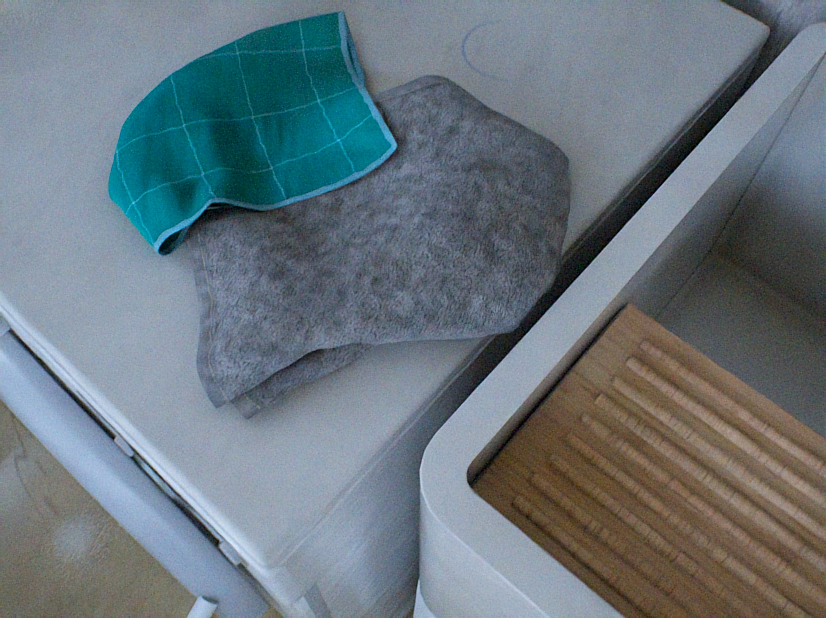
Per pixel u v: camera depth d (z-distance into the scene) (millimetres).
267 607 768
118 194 481
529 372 419
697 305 760
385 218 461
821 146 629
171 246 479
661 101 553
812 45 557
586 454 433
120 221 490
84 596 1174
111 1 598
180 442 416
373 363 442
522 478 428
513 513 418
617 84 560
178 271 472
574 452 436
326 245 458
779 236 720
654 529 415
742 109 523
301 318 413
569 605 358
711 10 605
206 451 414
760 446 440
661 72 568
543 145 486
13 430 1308
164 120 507
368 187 488
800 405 707
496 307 433
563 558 406
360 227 465
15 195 500
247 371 413
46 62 563
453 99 502
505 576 364
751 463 434
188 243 464
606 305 442
